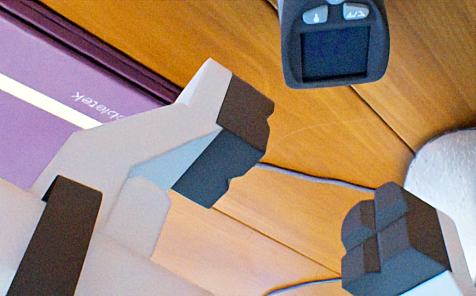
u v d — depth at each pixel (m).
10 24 0.228
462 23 0.264
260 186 0.405
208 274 0.569
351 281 0.083
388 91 0.309
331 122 0.335
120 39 0.272
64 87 0.264
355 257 0.086
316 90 0.308
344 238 0.093
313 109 0.323
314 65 0.190
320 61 0.188
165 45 0.275
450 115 0.330
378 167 0.382
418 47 0.278
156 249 0.509
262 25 0.264
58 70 0.253
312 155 0.368
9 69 0.252
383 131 0.344
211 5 0.253
